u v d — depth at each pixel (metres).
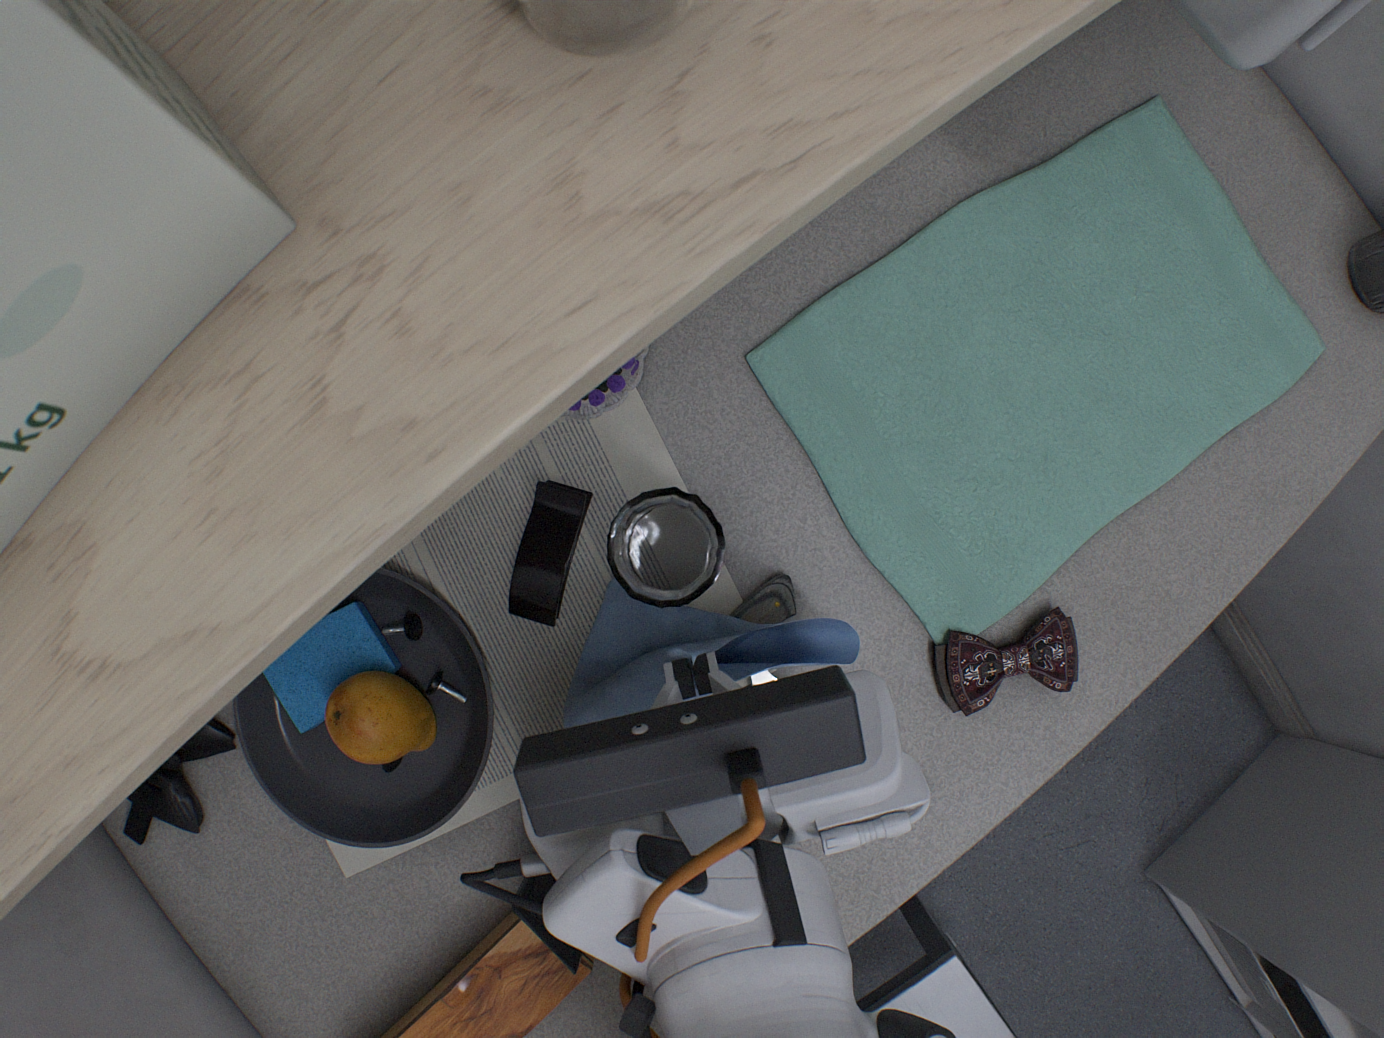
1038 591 0.668
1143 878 1.546
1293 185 0.682
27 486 0.197
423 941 0.656
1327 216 0.681
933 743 0.663
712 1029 0.285
